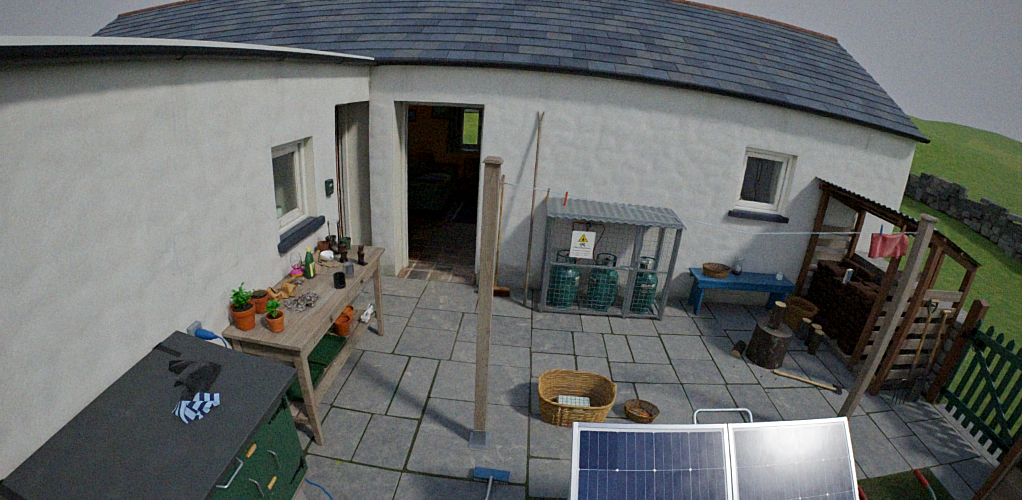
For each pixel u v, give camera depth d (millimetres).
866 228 4417
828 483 1439
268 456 1602
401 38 4235
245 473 1415
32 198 948
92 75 1120
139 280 1505
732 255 4633
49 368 1022
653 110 4102
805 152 4144
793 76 4341
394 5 4903
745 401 3176
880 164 4112
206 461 1188
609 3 5233
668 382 3416
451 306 4385
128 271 1437
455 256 5627
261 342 2139
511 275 4833
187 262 1835
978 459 2239
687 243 4604
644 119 4139
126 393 1301
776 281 4457
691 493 1453
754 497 1431
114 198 1334
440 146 8490
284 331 2245
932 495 1558
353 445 2534
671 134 4179
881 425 2778
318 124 3154
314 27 4494
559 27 4552
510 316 4298
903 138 3971
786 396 3219
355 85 3761
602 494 1458
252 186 2372
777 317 3561
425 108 8214
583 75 3914
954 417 2652
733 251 4617
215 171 2000
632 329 4204
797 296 4683
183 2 5644
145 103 1428
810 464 1493
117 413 1202
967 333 2680
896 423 2778
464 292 4696
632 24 4786
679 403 3163
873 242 2086
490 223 2106
